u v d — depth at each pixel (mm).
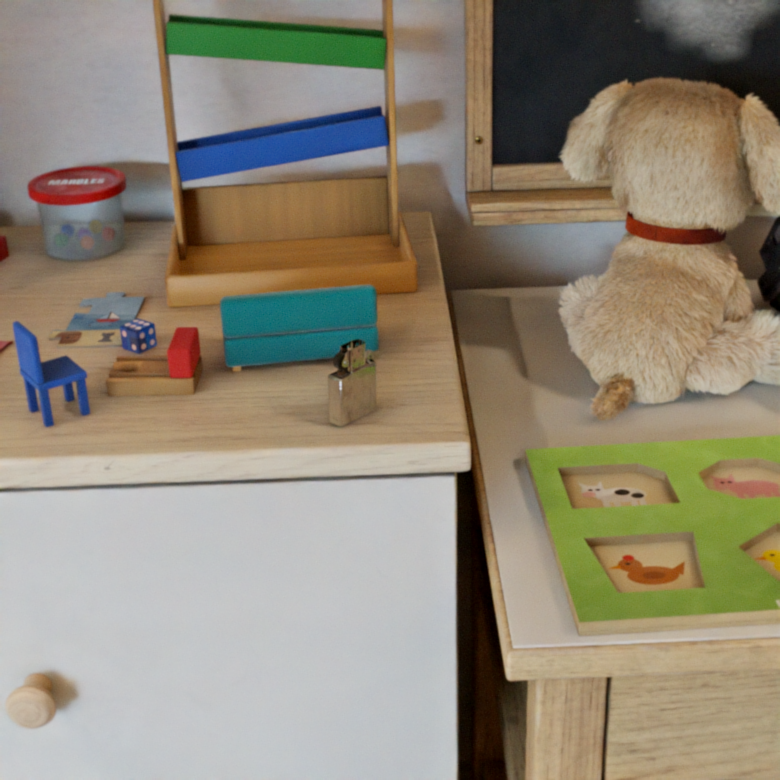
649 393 1024
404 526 862
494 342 1159
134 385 902
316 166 1235
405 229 1115
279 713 929
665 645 776
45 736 933
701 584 819
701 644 776
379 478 846
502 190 1233
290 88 1201
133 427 864
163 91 1048
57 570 870
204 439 847
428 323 1002
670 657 778
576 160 1062
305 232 1148
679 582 822
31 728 890
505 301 1240
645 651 776
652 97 987
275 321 919
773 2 1168
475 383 1087
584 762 853
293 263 1100
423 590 885
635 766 855
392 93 1067
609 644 778
